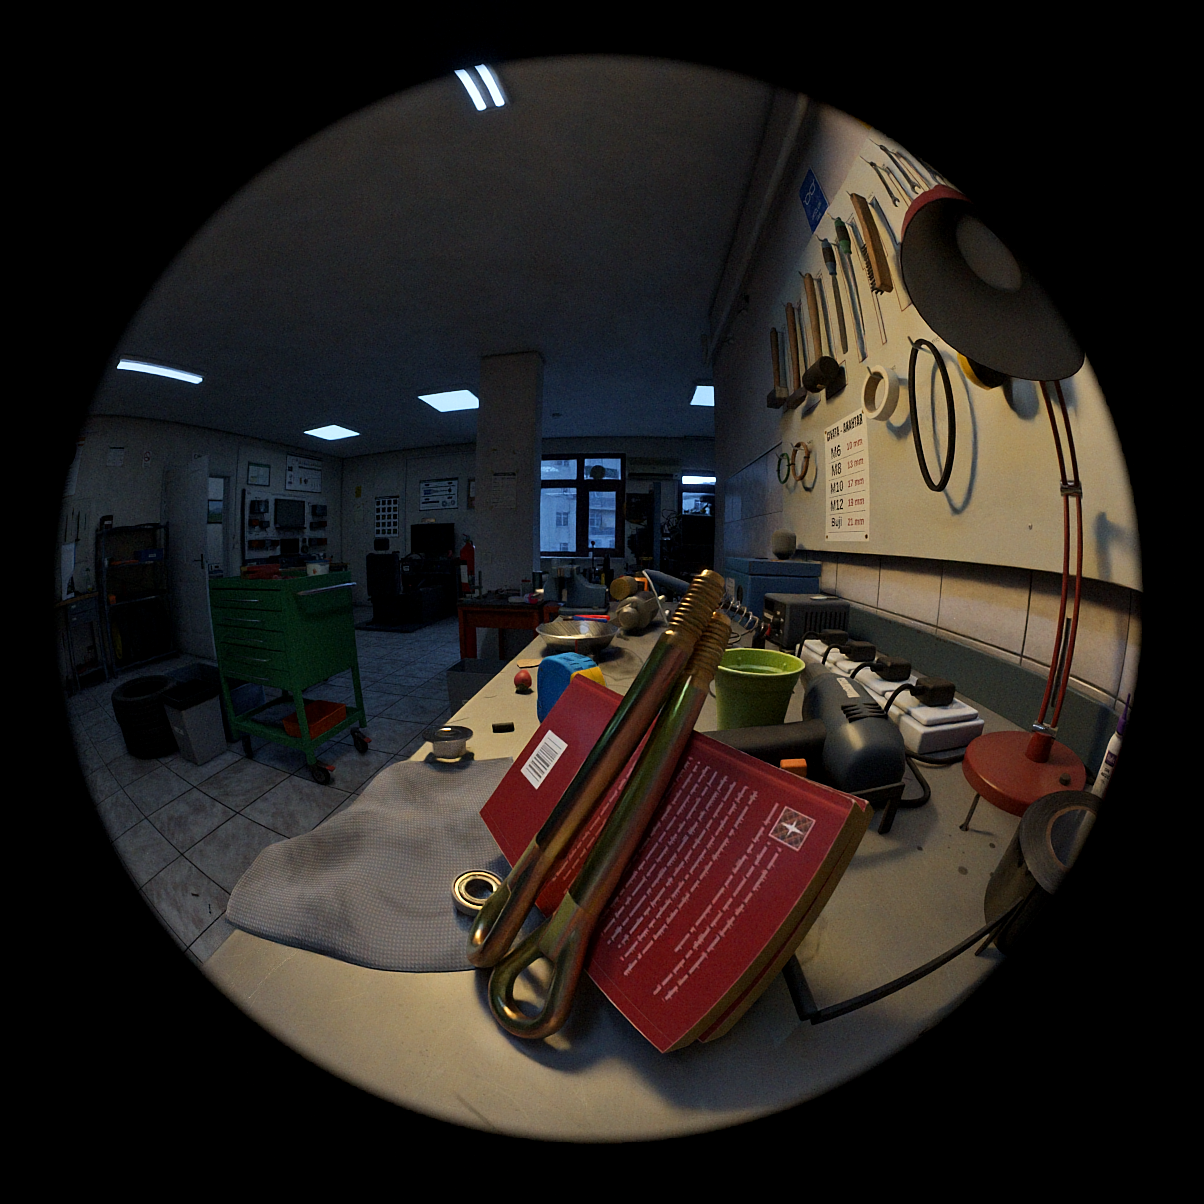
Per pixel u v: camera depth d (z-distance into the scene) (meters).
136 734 1.145
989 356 0.142
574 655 0.411
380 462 6.269
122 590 2.294
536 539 3.337
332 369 2.840
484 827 0.248
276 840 1.083
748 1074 0.072
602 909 0.131
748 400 1.652
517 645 3.353
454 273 1.834
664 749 0.156
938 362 0.386
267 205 0.733
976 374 0.292
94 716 1.180
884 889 0.166
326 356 2.572
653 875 0.134
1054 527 0.252
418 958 0.136
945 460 0.454
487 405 3.115
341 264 1.492
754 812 0.126
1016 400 0.278
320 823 1.259
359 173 0.837
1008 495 0.330
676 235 1.543
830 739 0.273
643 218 1.428
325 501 5.908
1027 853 0.097
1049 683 0.213
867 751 0.237
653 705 0.163
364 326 2.255
